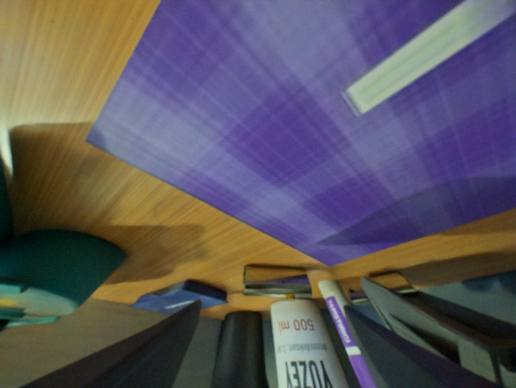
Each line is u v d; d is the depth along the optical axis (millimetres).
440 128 59
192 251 124
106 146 61
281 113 55
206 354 277
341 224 95
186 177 71
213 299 163
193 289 153
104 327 225
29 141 66
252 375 171
